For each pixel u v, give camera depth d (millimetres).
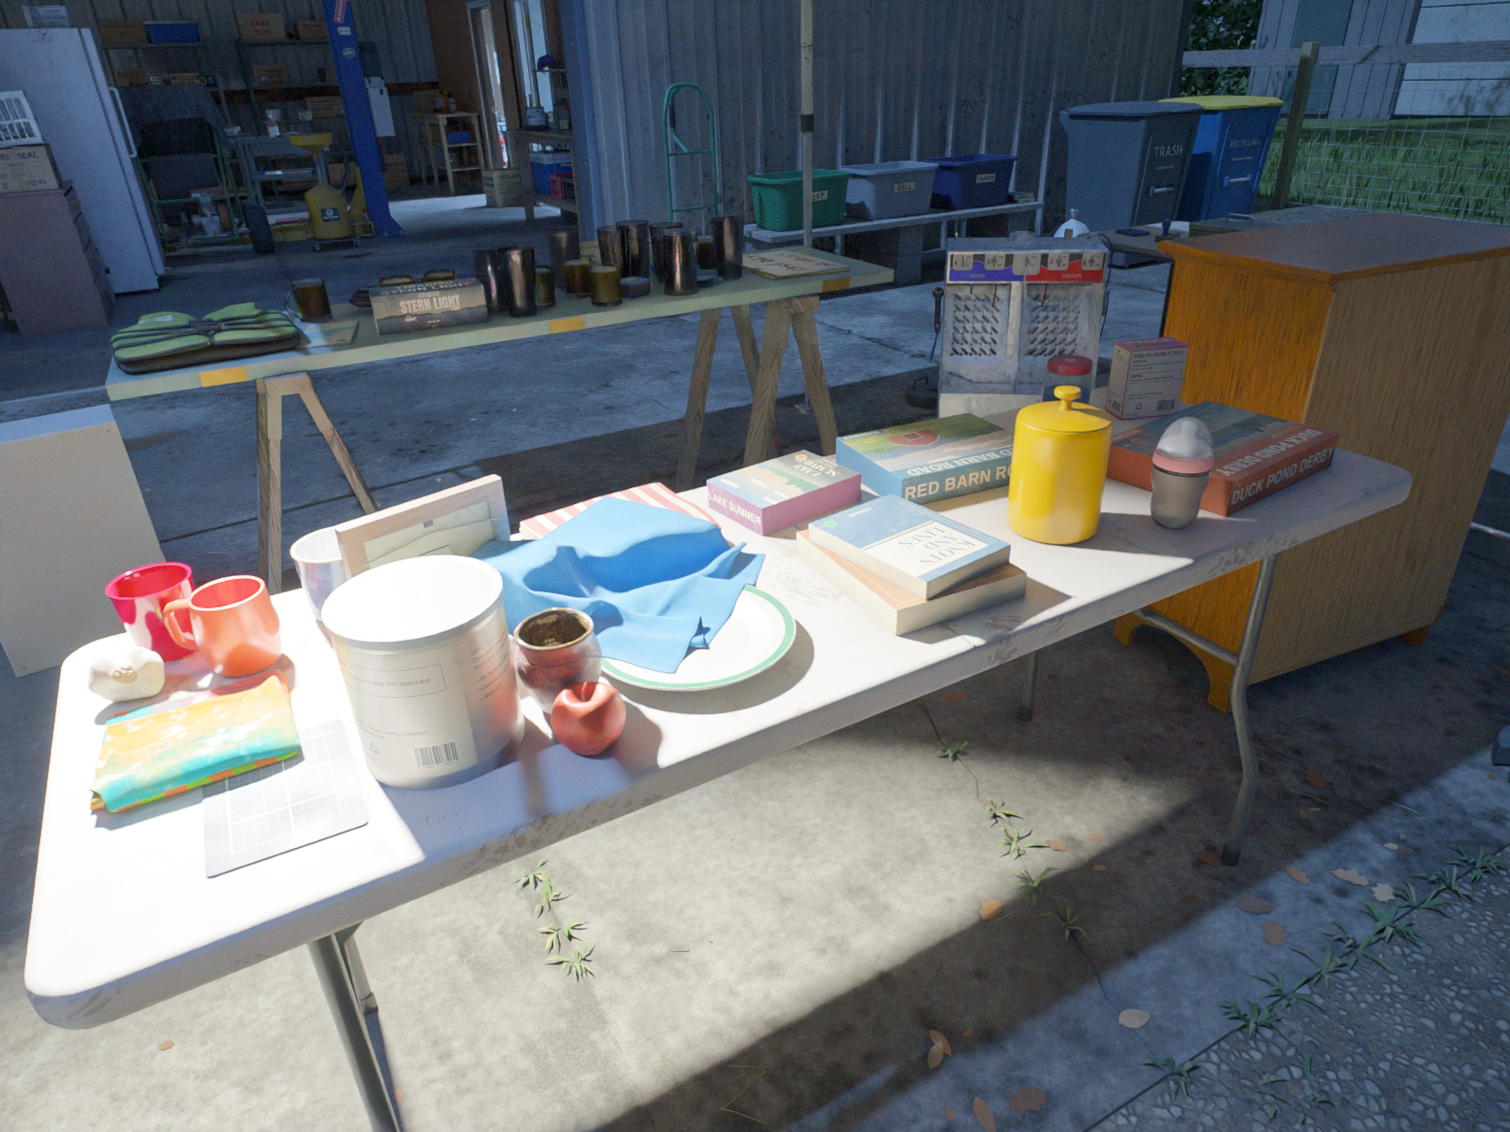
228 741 945
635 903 1727
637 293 2573
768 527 1358
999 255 2778
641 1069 1440
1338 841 1802
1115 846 1810
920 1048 1455
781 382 4518
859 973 1578
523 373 4806
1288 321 1817
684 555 1276
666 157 5366
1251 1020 1460
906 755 2068
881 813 1911
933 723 2168
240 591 1108
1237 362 1941
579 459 3713
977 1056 1440
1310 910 1661
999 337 3045
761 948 1630
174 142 8519
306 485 3572
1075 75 6974
